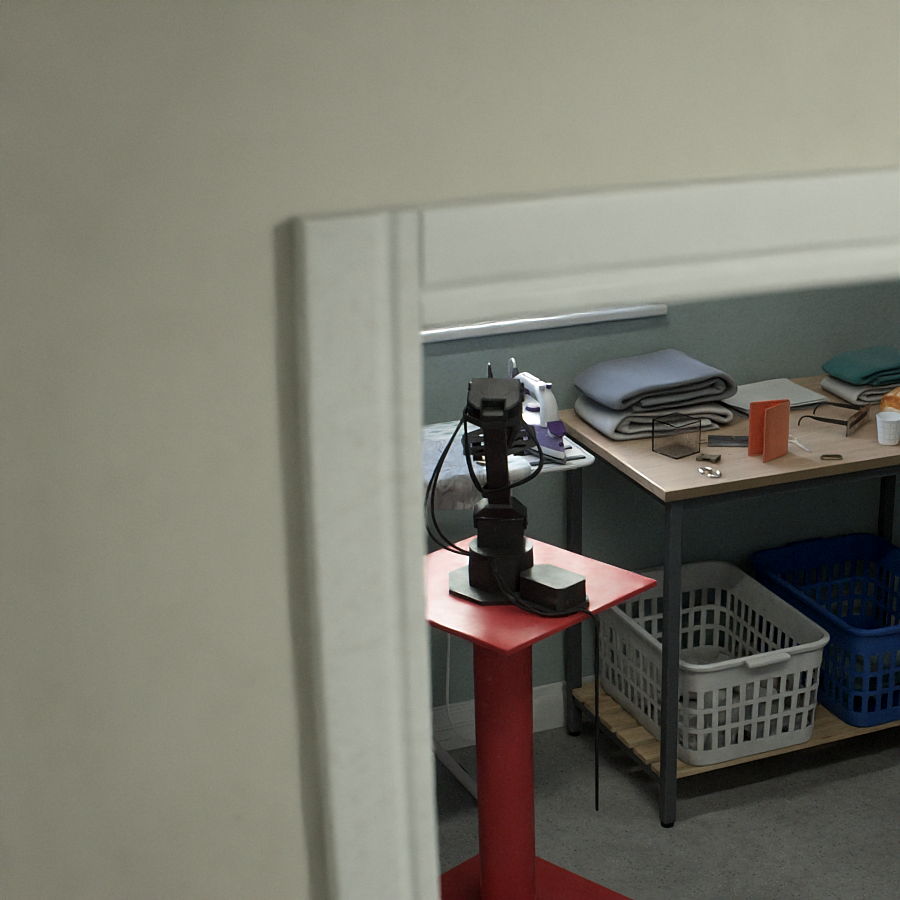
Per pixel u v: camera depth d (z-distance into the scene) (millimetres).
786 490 4403
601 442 4472
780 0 999
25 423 864
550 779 4728
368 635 978
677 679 4412
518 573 3722
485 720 3837
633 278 994
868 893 4314
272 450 936
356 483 947
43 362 860
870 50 1038
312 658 982
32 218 835
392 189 924
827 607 5246
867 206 1050
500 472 3621
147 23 833
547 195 957
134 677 935
